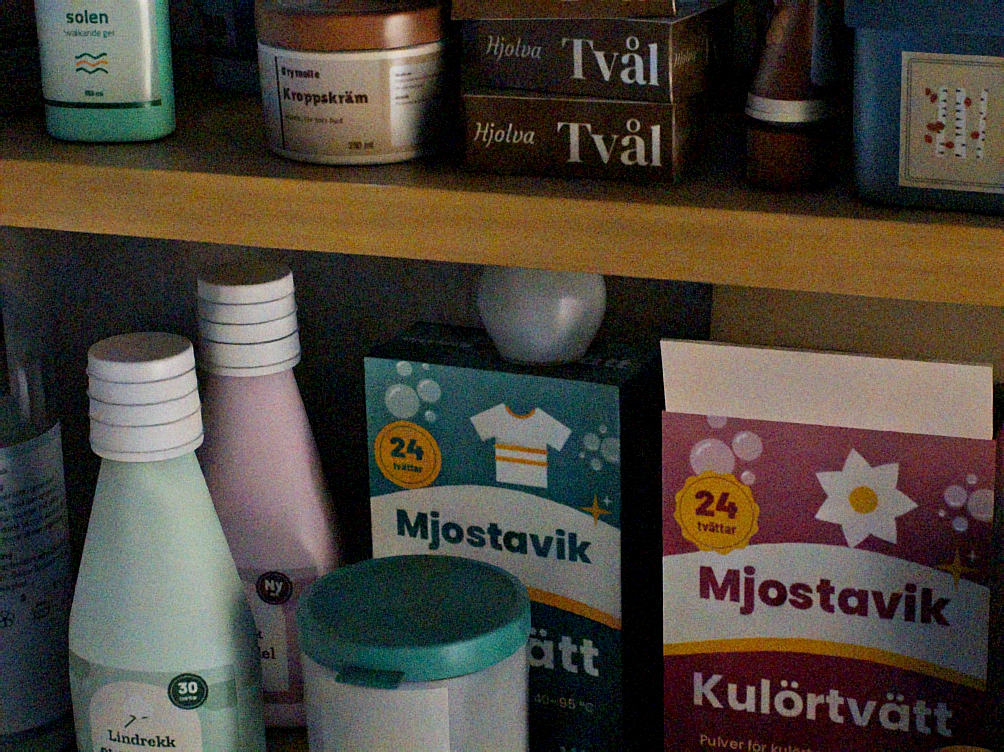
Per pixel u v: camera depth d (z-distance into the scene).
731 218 0.909
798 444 1.086
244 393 1.207
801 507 1.095
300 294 1.273
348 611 1.086
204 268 1.290
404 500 1.190
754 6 1.049
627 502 1.147
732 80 1.058
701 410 1.096
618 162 0.951
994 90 0.873
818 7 0.906
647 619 1.189
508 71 0.967
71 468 1.361
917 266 0.889
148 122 1.038
